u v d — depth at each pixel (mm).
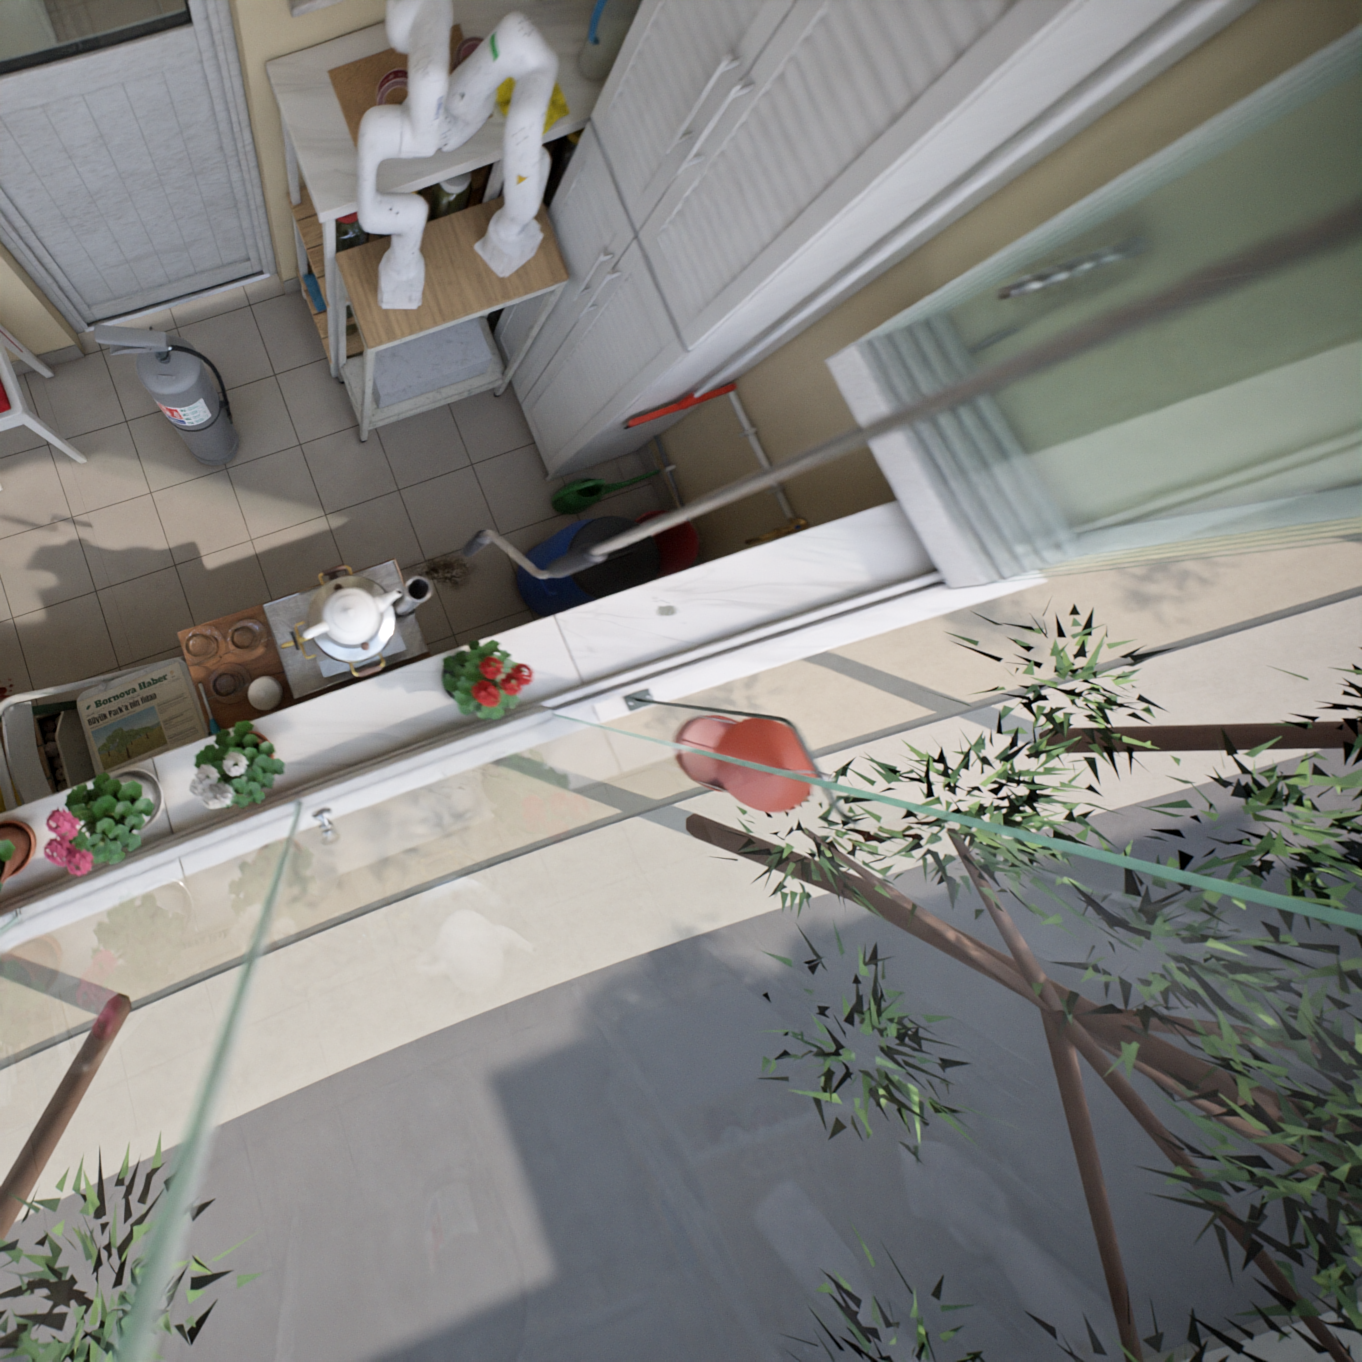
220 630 1488
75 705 2028
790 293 1253
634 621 1252
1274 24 866
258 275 2415
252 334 2393
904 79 880
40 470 2314
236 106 1745
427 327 1649
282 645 1297
